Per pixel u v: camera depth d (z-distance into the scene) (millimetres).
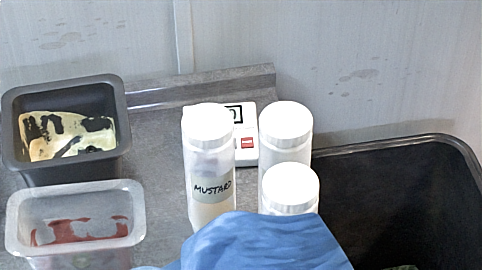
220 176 1107
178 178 1299
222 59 1395
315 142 1557
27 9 1287
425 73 1462
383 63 1436
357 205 1588
